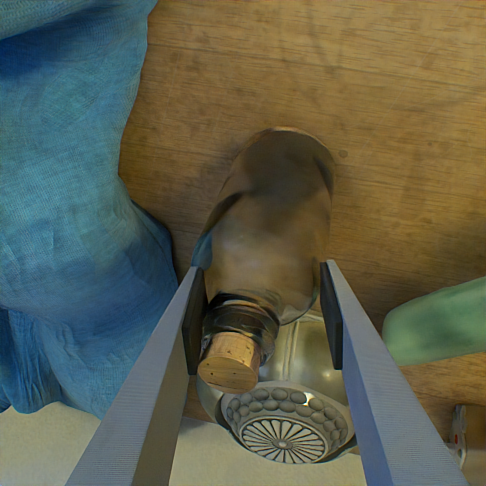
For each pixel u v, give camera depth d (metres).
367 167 0.189
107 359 0.249
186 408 0.330
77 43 0.162
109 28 0.157
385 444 0.073
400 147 0.181
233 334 0.122
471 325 0.180
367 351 0.096
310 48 0.165
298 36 0.163
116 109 0.179
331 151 0.188
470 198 0.188
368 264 0.219
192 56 0.175
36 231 0.165
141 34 0.171
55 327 0.211
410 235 0.204
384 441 0.074
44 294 0.183
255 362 0.120
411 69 0.162
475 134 0.172
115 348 0.242
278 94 0.178
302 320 0.238
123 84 0.176
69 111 0.175
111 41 0.163
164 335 0.108
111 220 0.181
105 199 0.176
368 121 0.177
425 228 0.201
